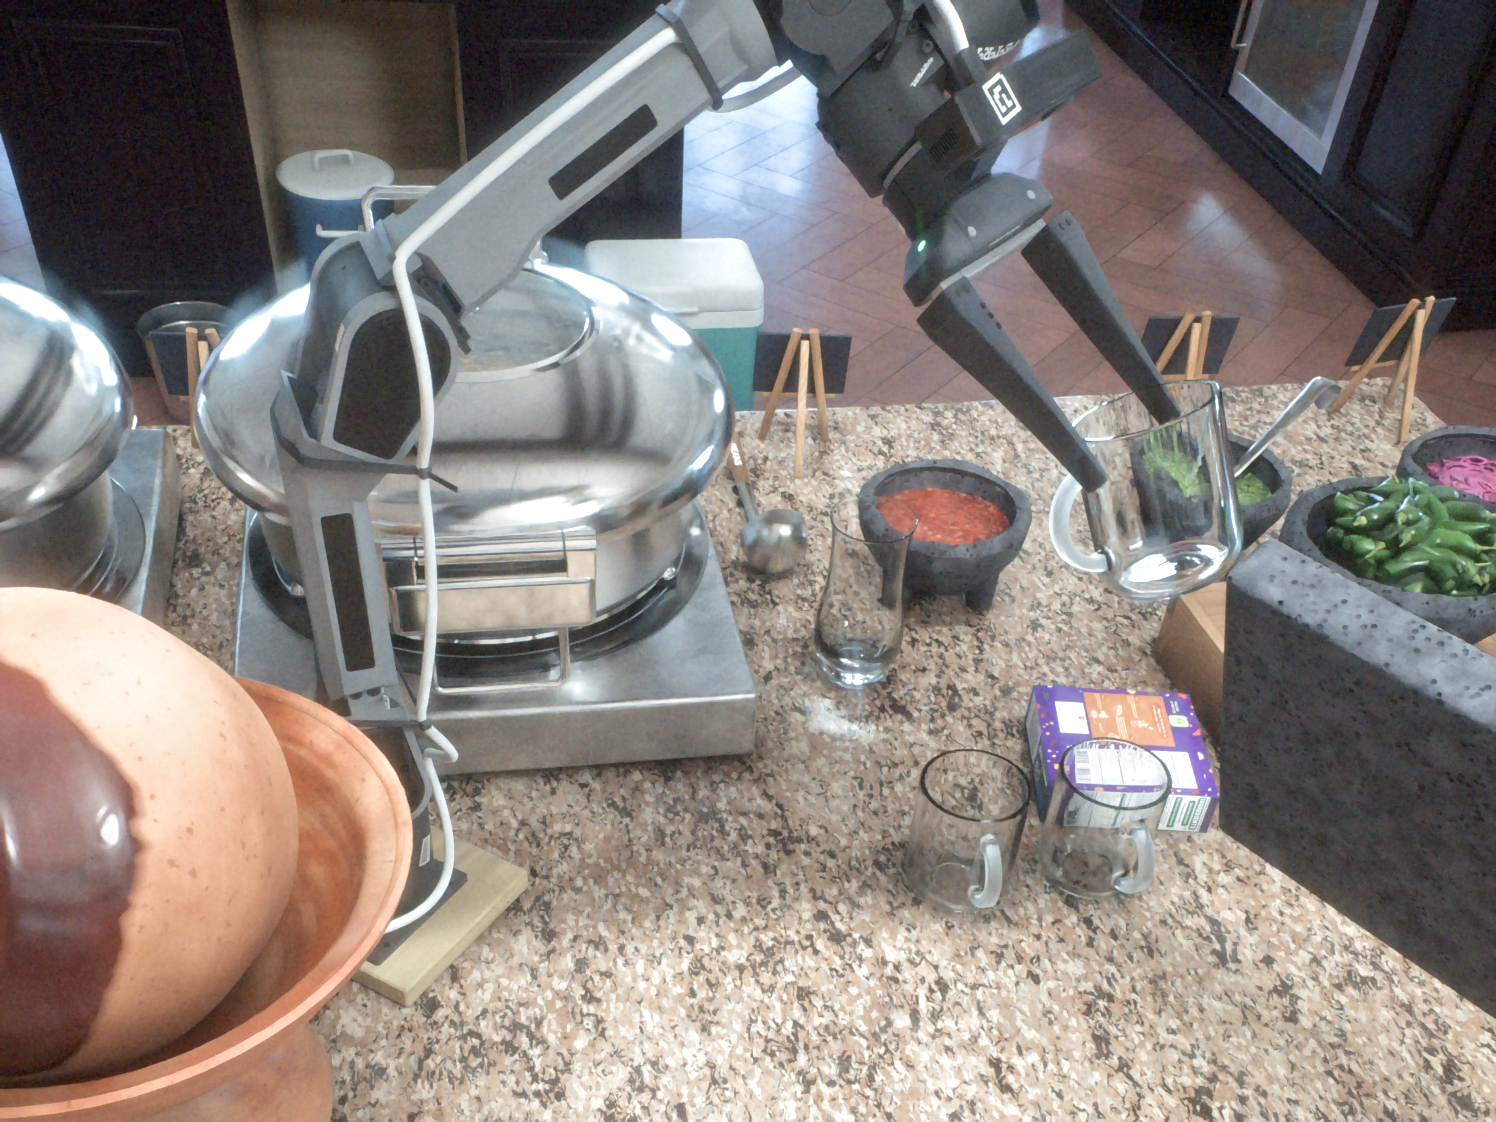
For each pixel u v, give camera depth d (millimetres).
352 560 875
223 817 664
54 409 1117
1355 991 1088
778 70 5266
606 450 1113
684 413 1167
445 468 1080
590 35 3220
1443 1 3859
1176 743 1220
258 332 1185
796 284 4087
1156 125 5046
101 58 3112
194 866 653
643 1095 987
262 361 1152
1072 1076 1018
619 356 1171
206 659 724
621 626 1234
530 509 1085
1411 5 3976
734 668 1208
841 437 1627
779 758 1240
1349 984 1092
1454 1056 1050
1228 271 4260
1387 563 1160
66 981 633
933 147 758
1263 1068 1032
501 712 1156
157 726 650
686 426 1162
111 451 1152
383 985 1028
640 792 1201
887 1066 1015
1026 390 805
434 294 795
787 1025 1036
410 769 965
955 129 746
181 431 1556
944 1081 1009
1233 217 4529
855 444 1618
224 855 665
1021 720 1293
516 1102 979
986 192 821
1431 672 752
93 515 1203
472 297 800
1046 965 1089
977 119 744
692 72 767
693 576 1291
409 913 1033
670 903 1114
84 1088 660
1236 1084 1021
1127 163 4803
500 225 781
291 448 815
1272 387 1750
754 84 5158
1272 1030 1057
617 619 1241
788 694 1302
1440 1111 1015
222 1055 667
